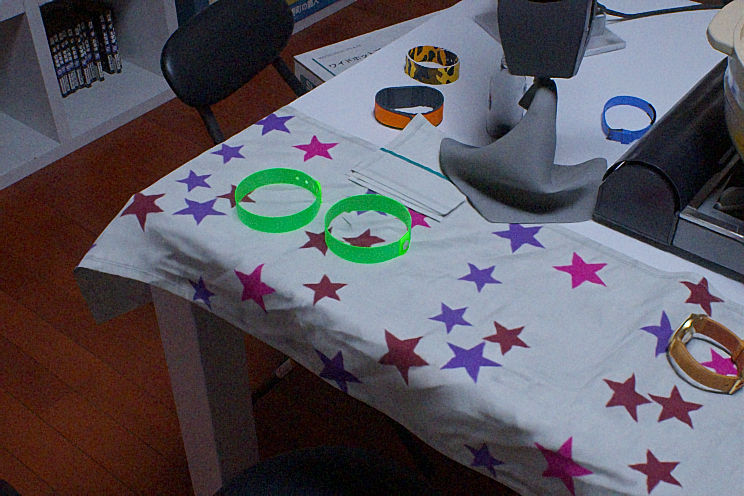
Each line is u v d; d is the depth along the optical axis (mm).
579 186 874
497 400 706
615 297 799
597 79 1099
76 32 2293
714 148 860
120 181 2130
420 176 932
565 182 927
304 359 832
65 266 1895
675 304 773
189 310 957
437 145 977
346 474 958
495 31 1176
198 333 980
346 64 1725
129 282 982
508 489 1475
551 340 758
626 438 678
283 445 1541
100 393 1628
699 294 787
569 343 755
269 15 1349
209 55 1248
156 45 2379
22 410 1597
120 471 1498
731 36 784
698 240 817
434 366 734
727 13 818
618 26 1209
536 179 860
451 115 1033
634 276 820
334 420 1583
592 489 667
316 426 1573
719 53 1151
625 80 1097
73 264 1900
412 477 964
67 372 1667
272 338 850
